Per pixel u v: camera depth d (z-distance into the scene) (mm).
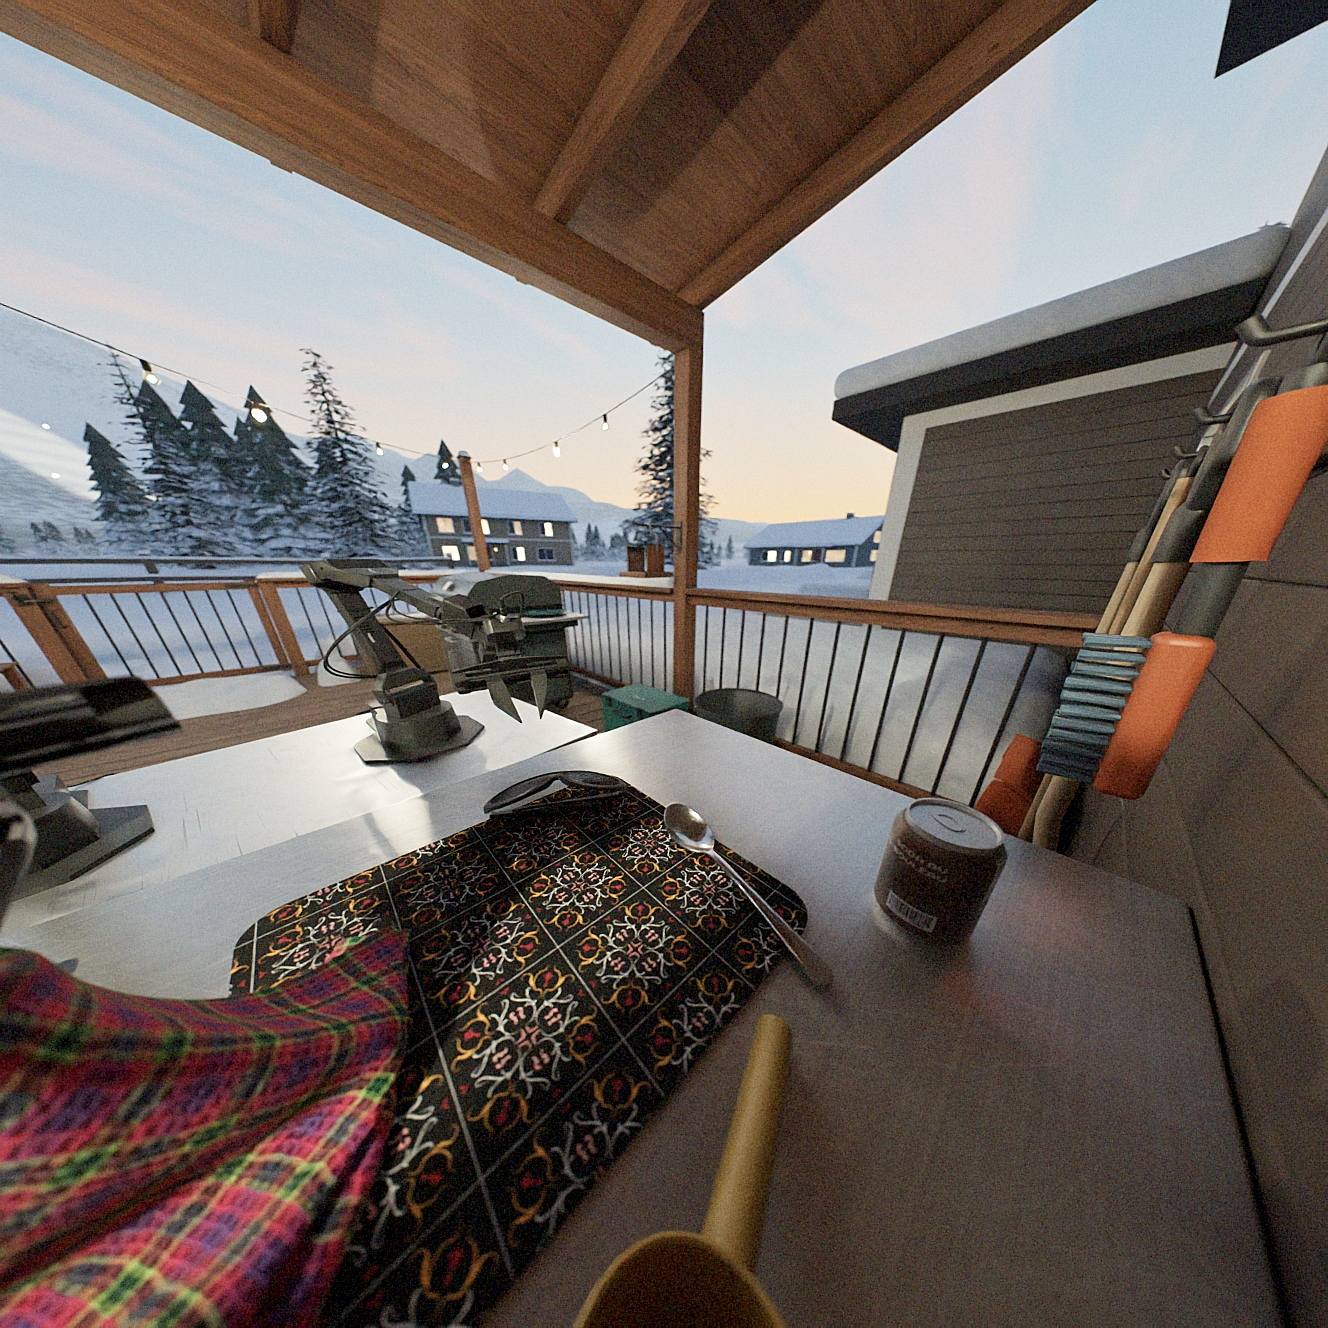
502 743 754
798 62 932
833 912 308
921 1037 227
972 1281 150
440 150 970
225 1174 162
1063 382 2832
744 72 942
